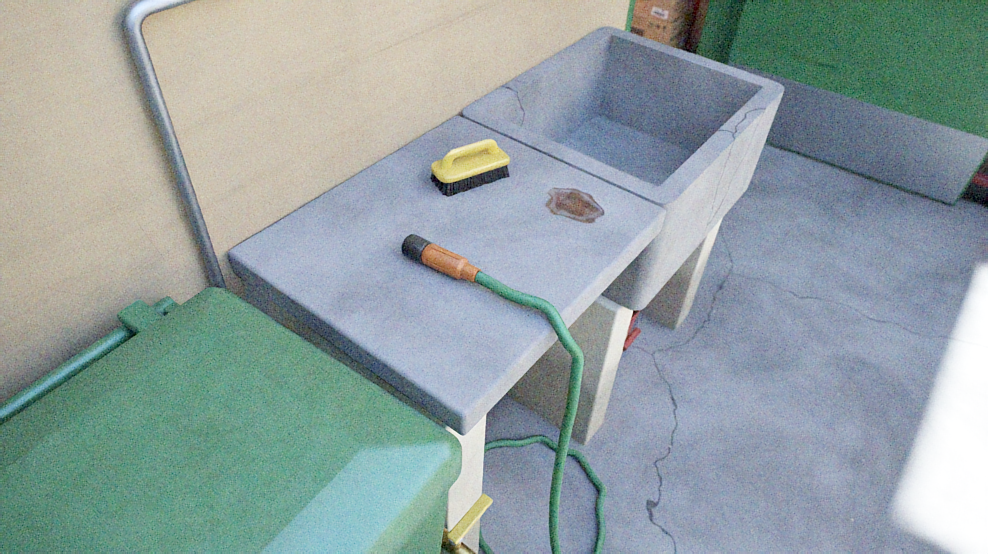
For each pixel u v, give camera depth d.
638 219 1.224
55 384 0.882
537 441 1.826
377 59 1.202
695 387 1.997
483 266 1.113
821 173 2.867
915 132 2.638
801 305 2.273
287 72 1.055
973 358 2.133
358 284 1.069
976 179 2.711
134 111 0.883
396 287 1.068
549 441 1.817
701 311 2.230
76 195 0.872
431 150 1.358
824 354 2.117
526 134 1.412
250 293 1.174
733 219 2.604
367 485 0.742
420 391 0.937
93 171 0.876
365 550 0.702
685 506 1.717
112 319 1.002
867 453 1.858
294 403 0.811
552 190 1.277
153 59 0.872
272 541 0.687
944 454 1.867
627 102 1.885
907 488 1.784
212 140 1.000
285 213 1.191
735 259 2.431
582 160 1.350
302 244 1.132
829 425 1.920
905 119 2.632
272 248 1.121
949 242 2.561
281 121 1.089
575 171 1.327
